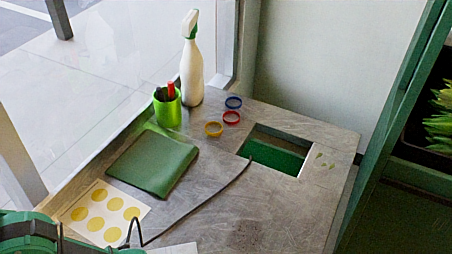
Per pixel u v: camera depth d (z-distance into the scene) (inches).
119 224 33.00
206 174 37.57
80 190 35.66
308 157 39.71
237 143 40.95
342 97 75.61
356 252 61.59
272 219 33.88
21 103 98.13
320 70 73.99
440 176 43.73
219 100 46.46
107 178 36.83
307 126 43.35
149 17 136.22
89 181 36.49
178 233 32.55
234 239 32.28
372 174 48.21
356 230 58.06
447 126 45.25
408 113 40.40
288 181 37.21
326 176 37.83
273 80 80.87
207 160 38.97
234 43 67.68
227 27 65.71
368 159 61.95
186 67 41.40
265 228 33.17
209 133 41.55
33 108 96.78
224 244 31.90
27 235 17.00
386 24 62.63
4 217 17.66
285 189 36.45
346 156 39.98
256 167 38.45
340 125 80.29
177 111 41.40
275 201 35.36
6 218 17.55
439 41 34.37
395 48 64.48
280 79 79.85
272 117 44.35
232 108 45.13
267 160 48.91
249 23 68.62
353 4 63.02
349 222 56.29
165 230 32.42
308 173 38.06
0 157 30.09
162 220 33.47
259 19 73.00
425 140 52.16
